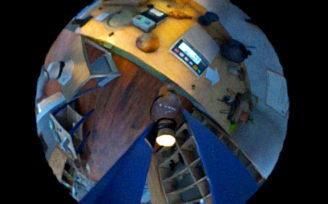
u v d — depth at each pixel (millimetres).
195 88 420
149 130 74
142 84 1197
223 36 291
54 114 323
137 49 285
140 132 1535
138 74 1123
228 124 673
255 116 621
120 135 1470
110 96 1145
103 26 167
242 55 208
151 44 246
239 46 186
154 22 194
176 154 1344
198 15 216
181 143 1502
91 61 814
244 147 611
